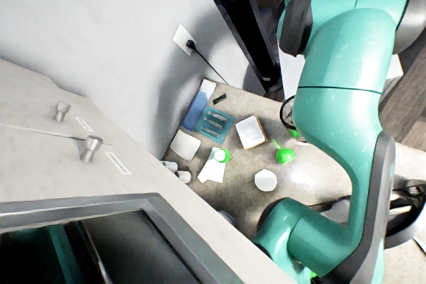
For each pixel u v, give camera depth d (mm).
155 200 184
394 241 331
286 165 666
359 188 244
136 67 680
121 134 409
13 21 424
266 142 719
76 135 238
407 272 468
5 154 141
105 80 624
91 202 137
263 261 217
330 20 254
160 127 904
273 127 714
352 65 230
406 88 1181
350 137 241
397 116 1182
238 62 1113
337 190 573
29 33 451
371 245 238
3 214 97
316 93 258
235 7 907
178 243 150
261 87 1491
